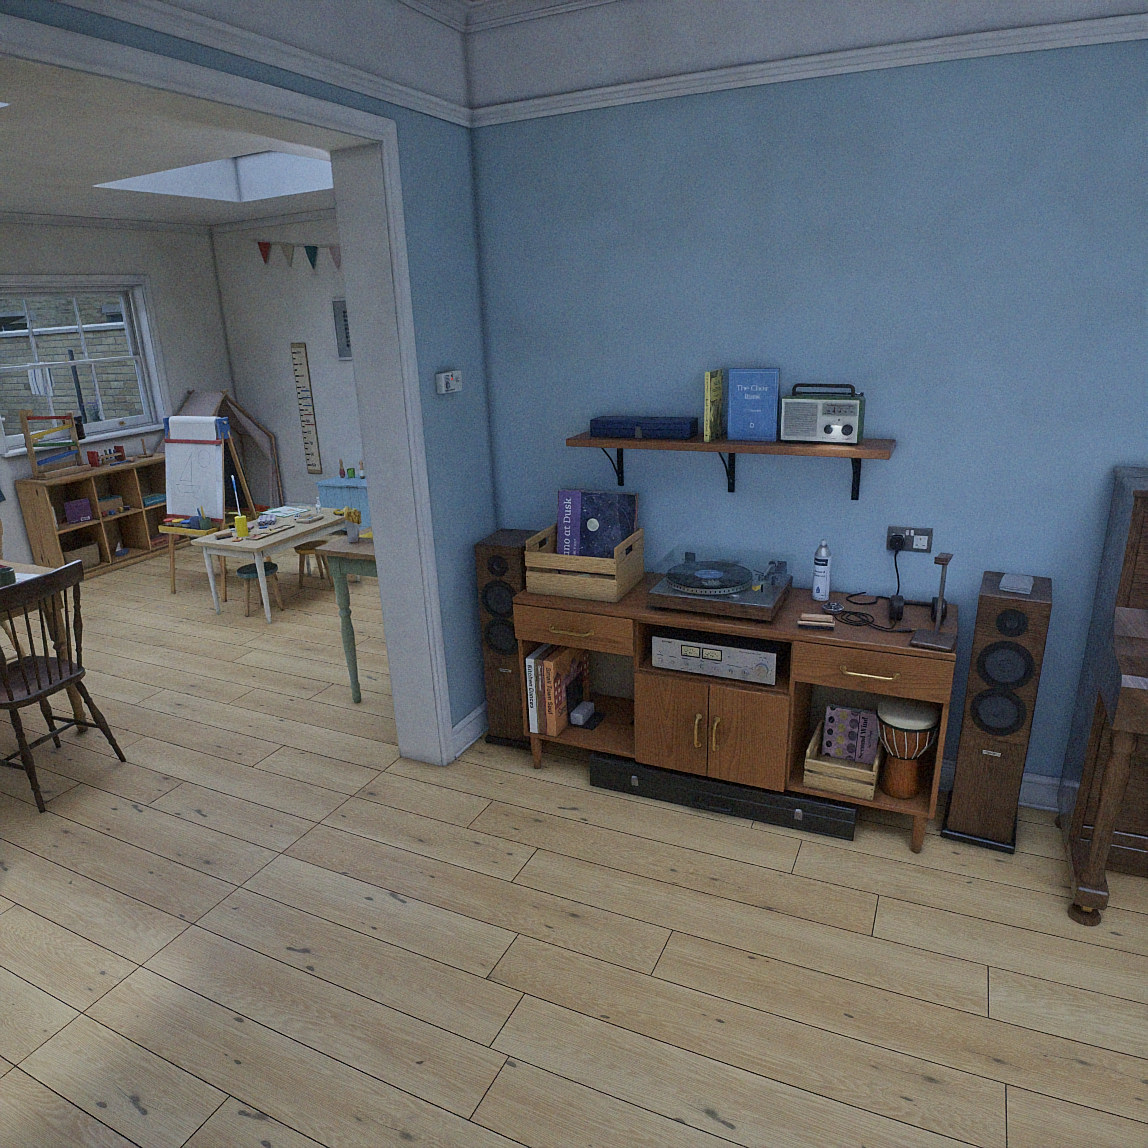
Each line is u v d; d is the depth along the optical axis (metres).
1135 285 2.239
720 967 2.188
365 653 4.375
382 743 3.437
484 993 2.134
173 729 3.618
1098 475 2.427
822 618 2.533
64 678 3.097
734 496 2.957
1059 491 2.488
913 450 2.641
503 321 3.143
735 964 2.196
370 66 2.440
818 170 2.506
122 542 6.522
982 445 2.546
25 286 5.687
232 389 7.420
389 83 2.489
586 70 2.714
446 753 3.247
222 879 2.615
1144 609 2.170
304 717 3.690
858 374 2.643
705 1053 1.929
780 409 2.643
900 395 2.607
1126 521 2.173
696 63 2.559
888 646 2.407
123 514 6.136
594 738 3.081
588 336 3.011
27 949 2.319
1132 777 2.321
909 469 2.665
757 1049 1.932
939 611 2.405
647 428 2.842
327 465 7.220
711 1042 1.958
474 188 3.024
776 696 2.617
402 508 2.926
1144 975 2.066
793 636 2.529
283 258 6.735
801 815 2.729
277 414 7.296
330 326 6.738
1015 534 2.583
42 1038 2.013
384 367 2.772
